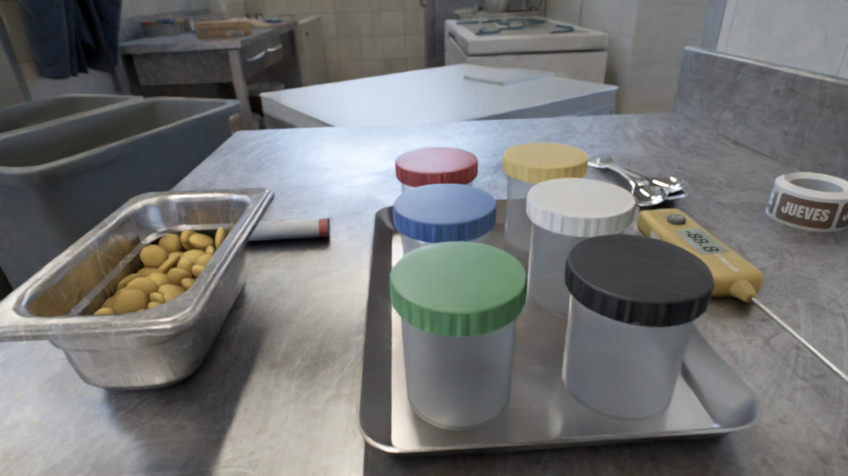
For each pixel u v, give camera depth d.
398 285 0.225
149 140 0.903
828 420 0.245
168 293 0.302
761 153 0.602
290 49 3.645
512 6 3.758
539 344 0.299
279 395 0.273
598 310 0.220
